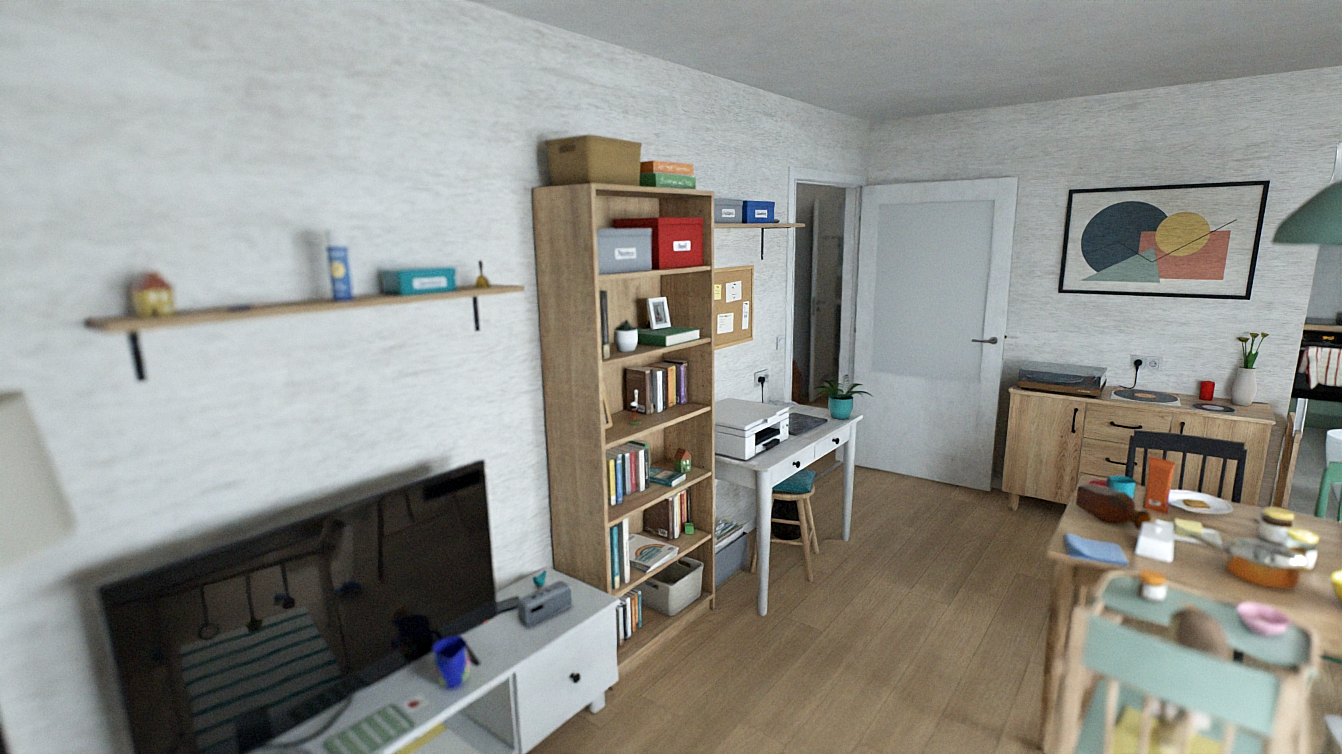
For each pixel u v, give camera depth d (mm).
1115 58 2973
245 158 1662
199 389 1642
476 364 2280
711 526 3034
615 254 2349
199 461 1661
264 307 1638
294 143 1747
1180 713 1466
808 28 2447
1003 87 3551
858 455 4958
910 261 4495
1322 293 5851
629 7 2183
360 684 1833
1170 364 3810
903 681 2610
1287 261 3428
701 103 3100
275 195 1726
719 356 3475
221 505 1711
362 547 1790
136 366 1534
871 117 4434
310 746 1724
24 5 1327
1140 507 2399
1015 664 2699
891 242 4548
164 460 1602
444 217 2118
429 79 2023
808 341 7182
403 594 1906
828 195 7148
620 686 2611
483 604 2141
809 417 3558
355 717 1826
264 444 1776
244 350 1711
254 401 1744
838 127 4257
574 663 2261
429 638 1994
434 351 2146
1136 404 3586
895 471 4808
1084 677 1511
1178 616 1481
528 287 2420
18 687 1441
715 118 3201
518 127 2302
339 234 1729
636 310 2862
